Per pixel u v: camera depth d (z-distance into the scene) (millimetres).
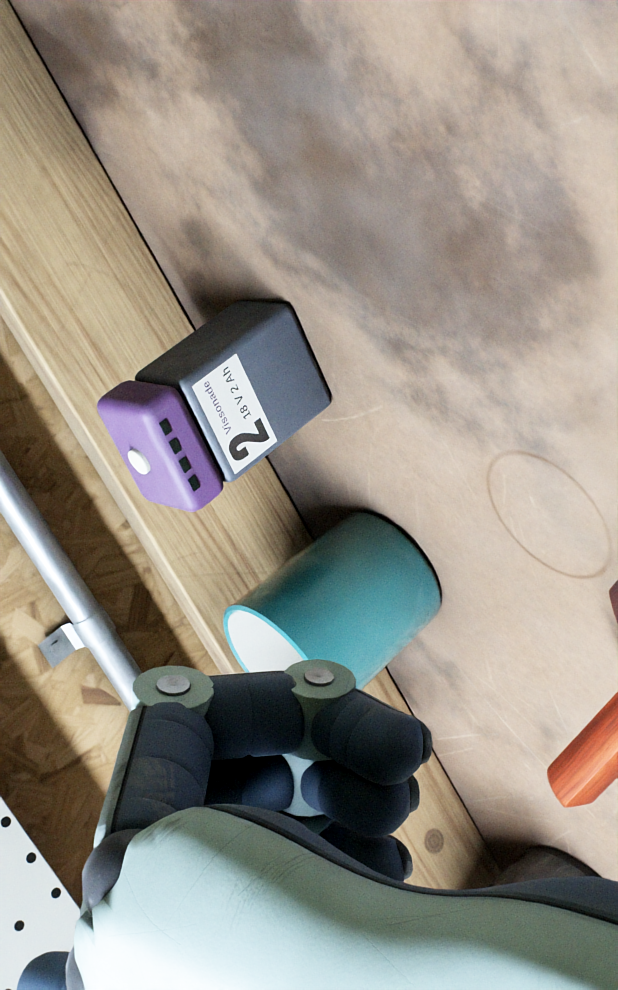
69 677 841
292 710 233
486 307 651
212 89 702
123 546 857
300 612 782
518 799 914
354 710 231
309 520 894
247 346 749
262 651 847
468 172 608
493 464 719
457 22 562
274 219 730
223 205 755
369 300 712
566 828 891
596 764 642
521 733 861
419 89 599
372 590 797
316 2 613
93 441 821
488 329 659
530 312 632
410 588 809
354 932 177
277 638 852
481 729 894
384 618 799
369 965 175
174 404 727
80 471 840
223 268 792
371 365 745
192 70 705
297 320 770
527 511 722
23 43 790
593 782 650
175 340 846
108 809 206
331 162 670
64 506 836
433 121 605
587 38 522
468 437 721
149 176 791
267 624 848
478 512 754
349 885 183
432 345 697
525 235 605
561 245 594
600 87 531
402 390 738
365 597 795
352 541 813
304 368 773
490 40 555
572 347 626
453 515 773
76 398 814
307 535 899
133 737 220
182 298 844
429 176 627
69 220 808
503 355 663
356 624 789
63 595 819
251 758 243
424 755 231
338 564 802
